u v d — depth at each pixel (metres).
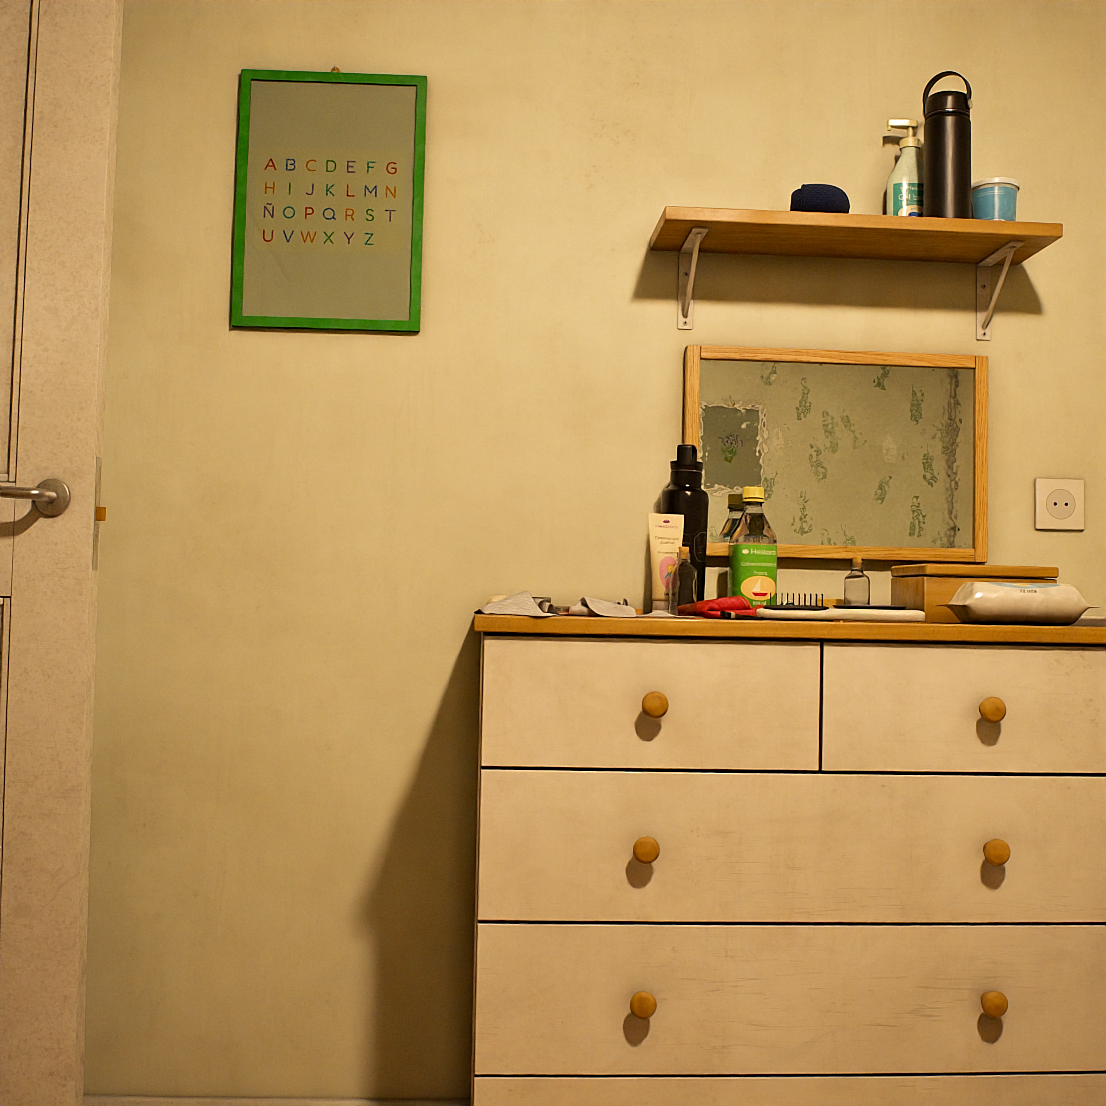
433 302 2.193
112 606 2.141
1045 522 2.226
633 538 2.193
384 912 2.143
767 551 2.089
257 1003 2.125
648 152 2.225
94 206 1.913
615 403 2.202
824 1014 1.738
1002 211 2.155
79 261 1.909
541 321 2.201
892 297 2.237
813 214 2.052
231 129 2.187
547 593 2.181
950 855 1.757
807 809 1.749
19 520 1.890
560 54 2.224
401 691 2.161
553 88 2.221
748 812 1.744
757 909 1.739
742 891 1.739
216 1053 2.117
